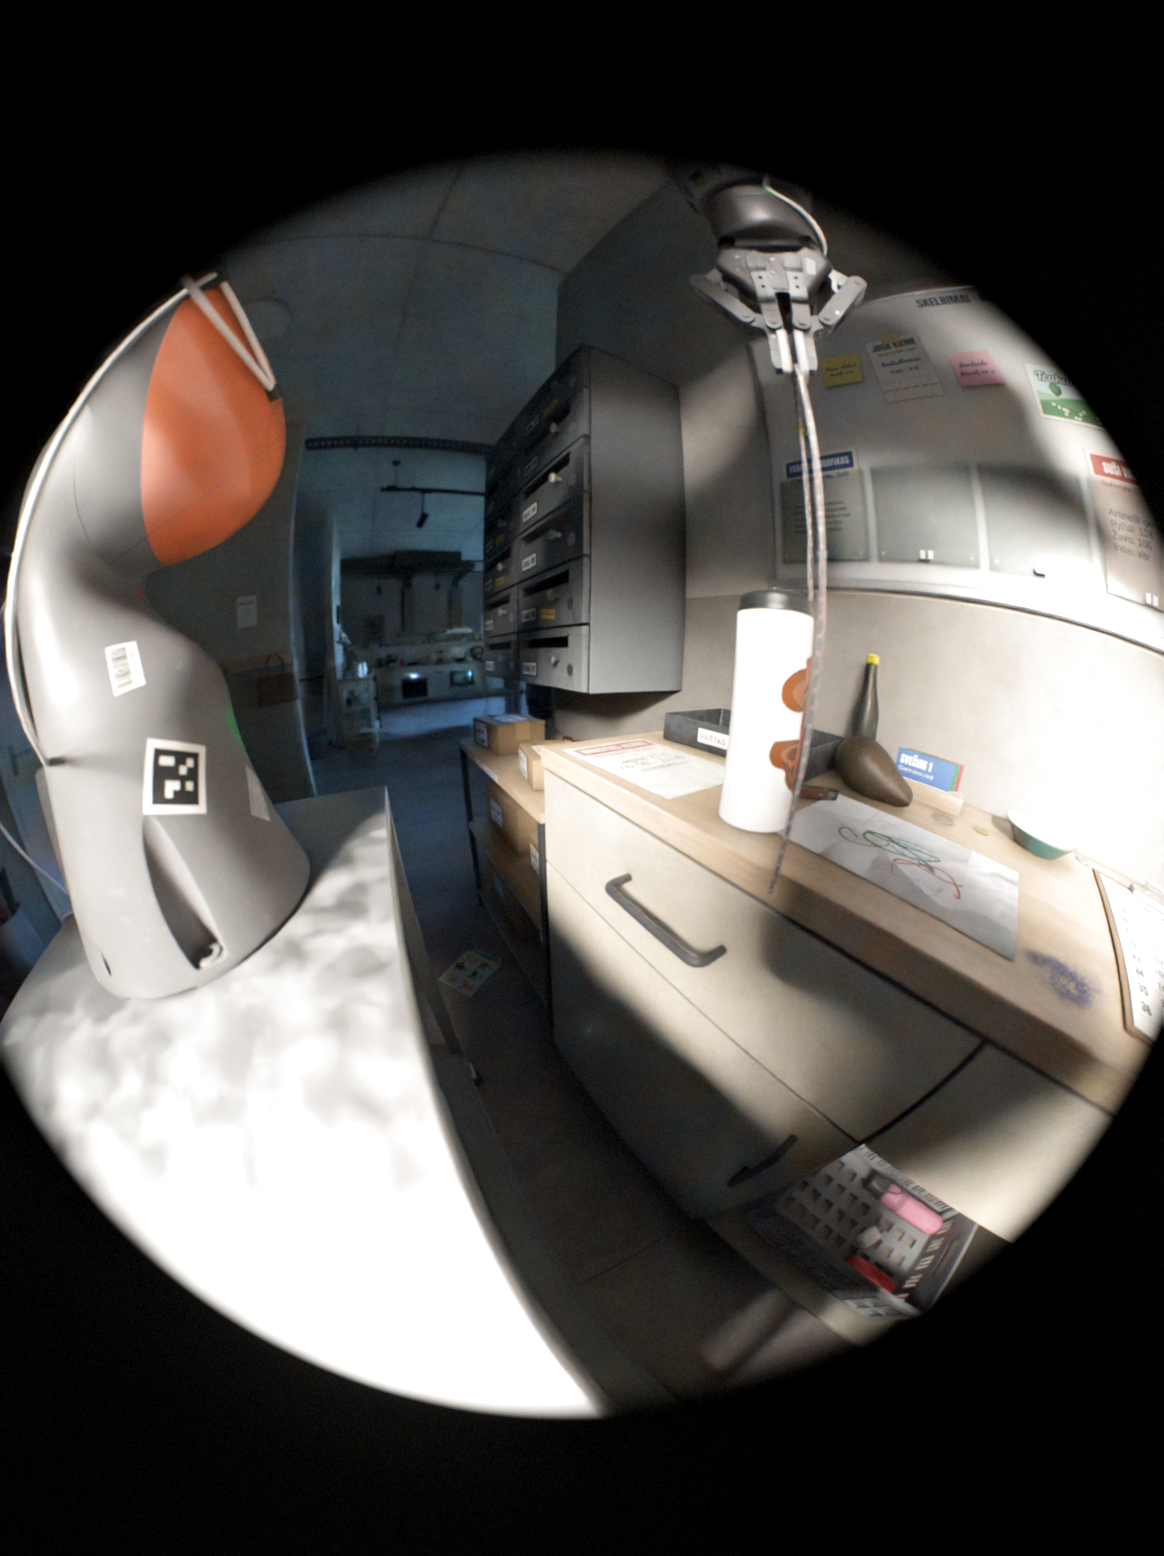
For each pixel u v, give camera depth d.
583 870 0.497
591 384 0.462
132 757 0.110
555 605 0.720
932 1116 0.100
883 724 0.439
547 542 0.701
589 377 0.457
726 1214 0.346
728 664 0.691
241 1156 0.056
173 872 0.135
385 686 7.126
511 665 0.982
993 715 0.278
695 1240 0.339
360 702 4.108
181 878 0.139
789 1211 0.307
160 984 0.108
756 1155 0.243
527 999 1.058
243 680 1.785
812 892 0.207
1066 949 0.080
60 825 0.075
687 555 0.707
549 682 0.803
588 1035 0.600
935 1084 0.107
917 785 0.341
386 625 7.232
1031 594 0.178
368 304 0.554
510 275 0.566
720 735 0.498
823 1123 0.180
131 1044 0.069
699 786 0.387
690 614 0.746
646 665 0.746
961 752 0.331
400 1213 0.061
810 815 0.314
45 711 0.059
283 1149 0.069
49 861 0.527
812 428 0.114
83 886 0.083
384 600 7.012
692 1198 0.352
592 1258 0.323
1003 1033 0.077
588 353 0.427
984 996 0.095
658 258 0.315
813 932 0.212
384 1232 0.052
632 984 0.431
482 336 0.989
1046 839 0.193
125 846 0.106
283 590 1.750
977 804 0.314
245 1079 0.092
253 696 1.857
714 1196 0.302
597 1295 0.234
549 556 0.704
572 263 0.509
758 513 0.527
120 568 0.095
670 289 0.374
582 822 0.476
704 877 0.299
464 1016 0.974
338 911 0.225
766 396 0.387
